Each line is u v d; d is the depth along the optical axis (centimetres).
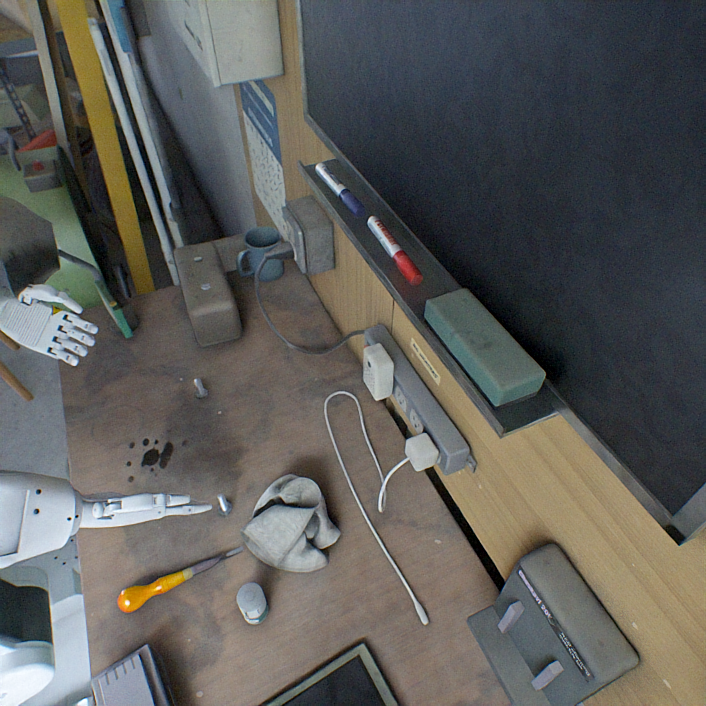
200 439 93.7
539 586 55.0
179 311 115.6
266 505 85.2
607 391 41.7
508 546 69.8
